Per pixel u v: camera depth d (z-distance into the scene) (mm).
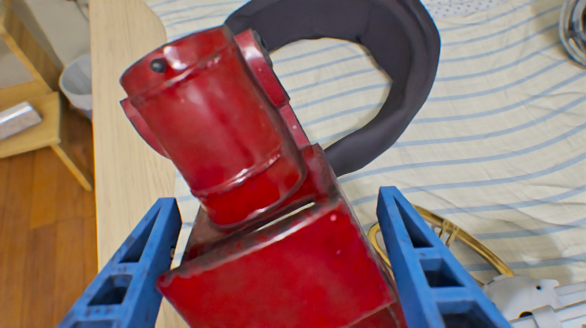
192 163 90
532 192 230
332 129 266
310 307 81
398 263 83
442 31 319
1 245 1163
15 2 1133
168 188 246
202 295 79
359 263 81
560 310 128
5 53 1241
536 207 225
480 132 258
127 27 345
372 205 231
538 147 248
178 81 82
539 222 219
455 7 332
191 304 81
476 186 235
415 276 74
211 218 100
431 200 231
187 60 82
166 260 89
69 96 1142
